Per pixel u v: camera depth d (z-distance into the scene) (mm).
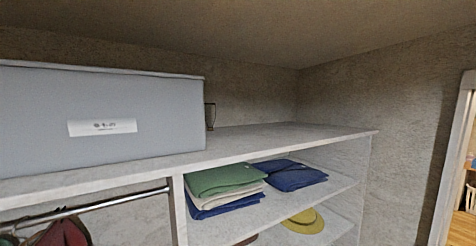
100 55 577
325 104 931
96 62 574
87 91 265
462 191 2110
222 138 528
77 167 272
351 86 801
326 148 879
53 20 444
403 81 633
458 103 494
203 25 481
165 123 331
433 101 570
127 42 599
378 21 470
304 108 1064
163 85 319
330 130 672
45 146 250
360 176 741
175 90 331
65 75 250
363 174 730
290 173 738
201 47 658
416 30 530
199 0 368
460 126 495
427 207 606
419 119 604
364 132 616
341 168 816
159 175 269
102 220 647
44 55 511
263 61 873
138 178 254
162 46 642
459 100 492
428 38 567
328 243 677
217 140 497
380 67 693
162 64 677
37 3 372
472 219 1935
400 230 682
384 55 678
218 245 403
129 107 296
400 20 466
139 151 314
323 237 703
